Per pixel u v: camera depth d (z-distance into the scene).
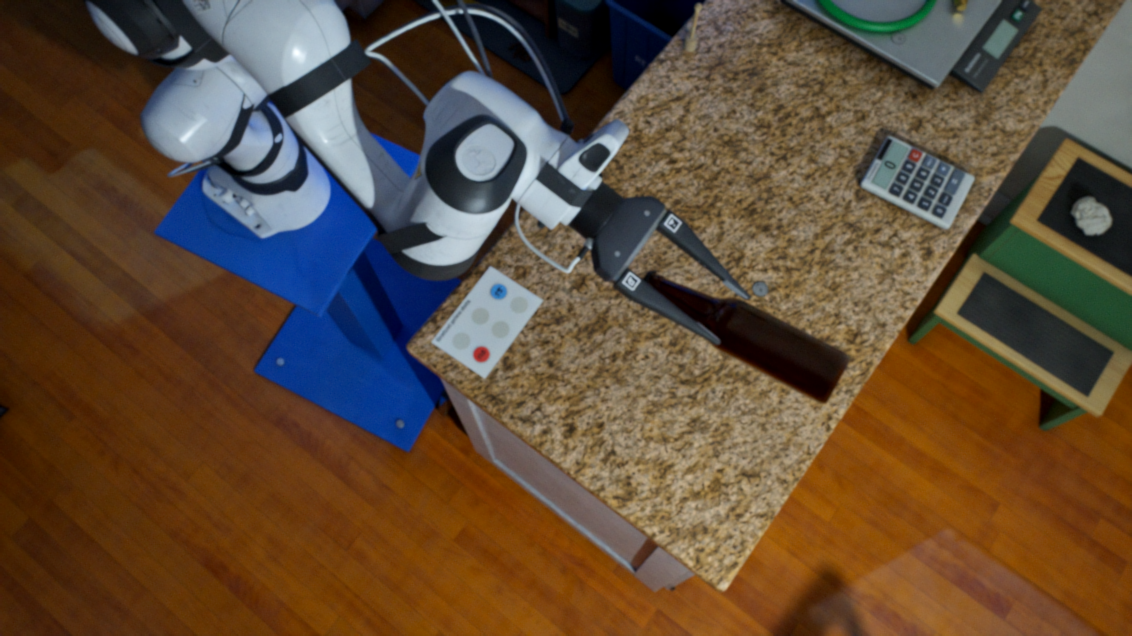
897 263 1.403
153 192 2.478
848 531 2.133
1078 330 2.050
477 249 0.951
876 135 1.485
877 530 2.133
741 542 1.256
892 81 1.522
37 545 2.145
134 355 2.311
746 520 1.267
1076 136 2.025
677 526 1.265
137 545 2.142
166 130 1.211
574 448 1.306
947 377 2.264
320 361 2.286
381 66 2.617
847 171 1.462
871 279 1.394
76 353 2.315
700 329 0.961
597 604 2.082
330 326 2.319
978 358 2.281
